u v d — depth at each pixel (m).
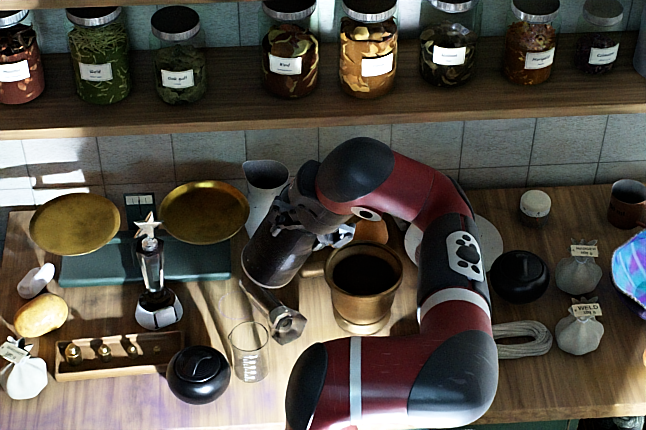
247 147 2.623
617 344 2.418
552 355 2.398
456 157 2.685
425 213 1.786
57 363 2.351
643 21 2.317
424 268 1.642
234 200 2.506
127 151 2.607
